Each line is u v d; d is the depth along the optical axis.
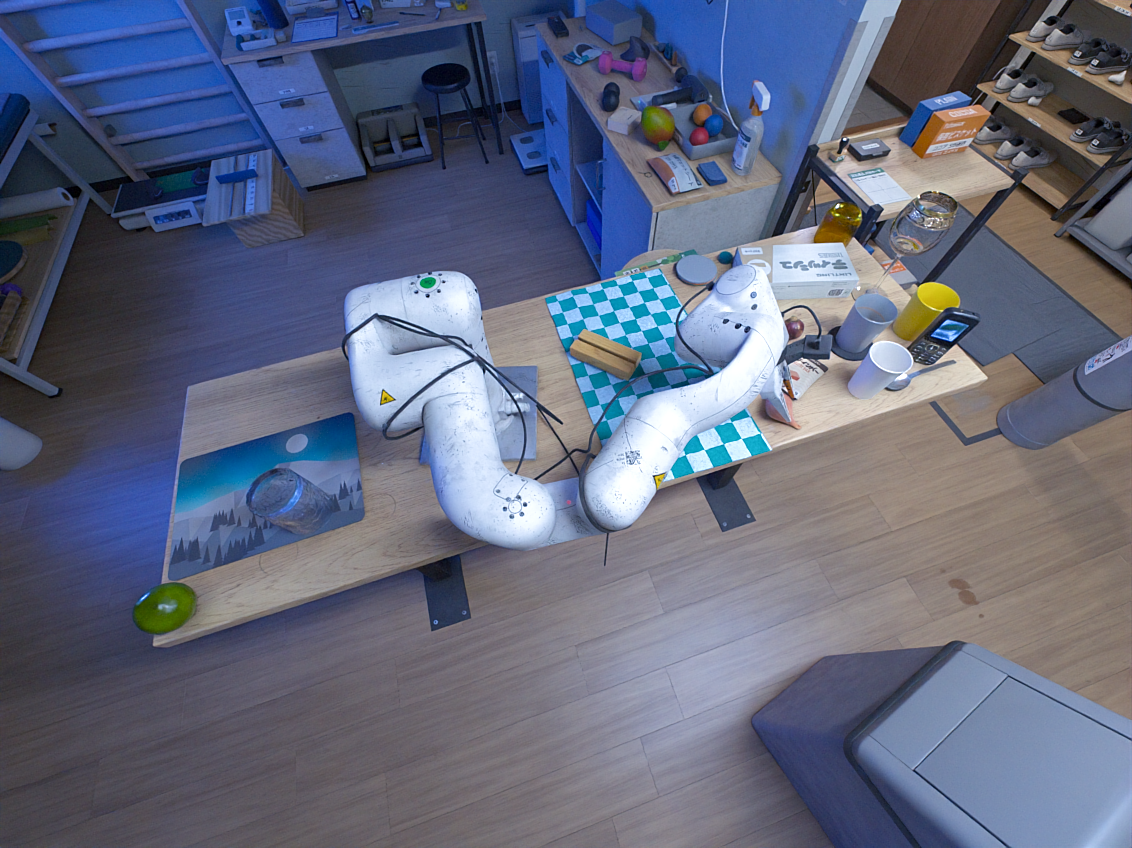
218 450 0.825
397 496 0.774
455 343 0.554
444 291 0.564
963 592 1.552
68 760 1.391
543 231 2.552
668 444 0.530
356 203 2.731
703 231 1.525
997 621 1.505
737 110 1.558
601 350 0.869
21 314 2.084
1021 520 1.668
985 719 0.777
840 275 0.932
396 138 2.763
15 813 1.331
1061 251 2.351
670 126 1.458
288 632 1.553
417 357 0.543
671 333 0.928
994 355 2.025
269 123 2.420
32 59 2.245
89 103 2.520
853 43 1.096
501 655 1.499
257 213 2.209
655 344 0.915
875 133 1.325
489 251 2.482
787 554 1.633
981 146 2.709
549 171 2.605
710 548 1.655
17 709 1.463
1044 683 0.787
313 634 1.548
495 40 2.848
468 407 0.532
